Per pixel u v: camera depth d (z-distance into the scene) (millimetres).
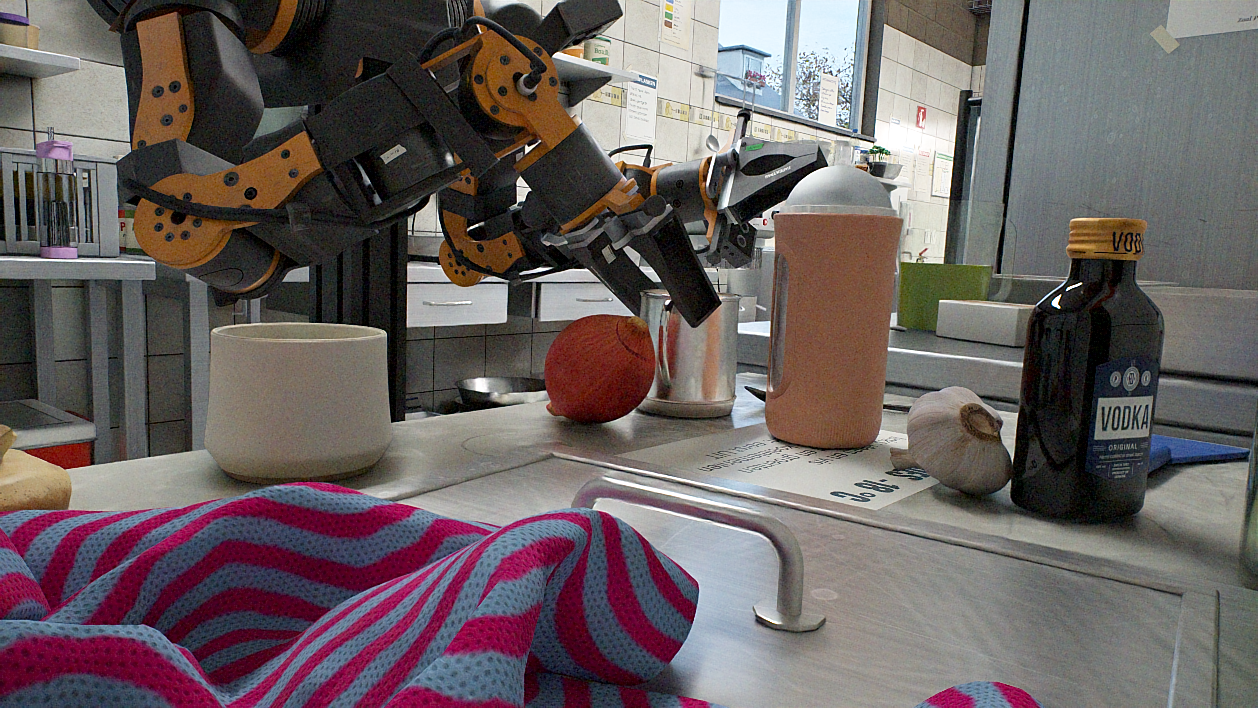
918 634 261
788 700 219
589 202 583
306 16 680
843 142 5200
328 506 241
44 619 195
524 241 912
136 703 148
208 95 581
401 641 179
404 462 465
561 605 209
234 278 585
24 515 267
